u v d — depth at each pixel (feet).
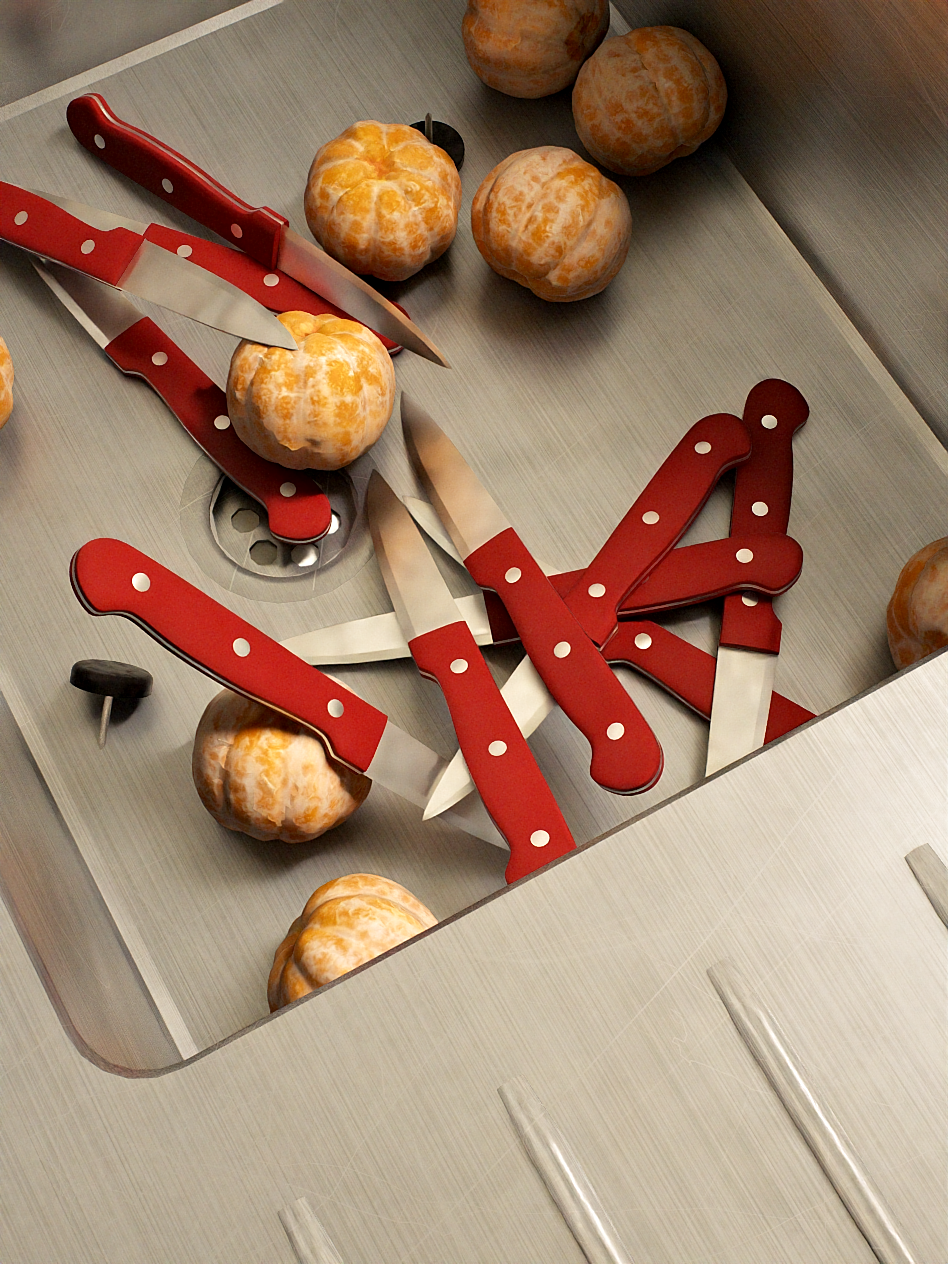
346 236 2.486
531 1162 1.205
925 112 2.195
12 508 2.483
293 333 2.398
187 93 2.755
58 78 2.748
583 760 2.352
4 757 1.907
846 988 1.252
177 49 2.788
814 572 2.457
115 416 2.539
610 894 1.276
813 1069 1.230
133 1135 1.209
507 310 2.611
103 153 2.676
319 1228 1.182
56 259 2.516
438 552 2.463
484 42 2.607
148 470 2.507
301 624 2.421
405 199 2.472
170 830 2.310
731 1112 1.219
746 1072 1.229
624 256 2.524
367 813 2.322
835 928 1.268
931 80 2.152
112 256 2.474
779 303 2.620
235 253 2.607
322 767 2.147
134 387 2.557
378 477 2.495
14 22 2.614
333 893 2.101
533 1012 1.244
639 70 2.516
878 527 2.484
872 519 2.489
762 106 2.556
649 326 2.603
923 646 2.271
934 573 2.240
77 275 2.599
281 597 2.435
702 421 2.482
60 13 2.645
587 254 2.451
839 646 2.416
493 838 2.235
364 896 2.083
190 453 2.518
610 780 2.142
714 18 2.562
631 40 2.548
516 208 2.438
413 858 2.300
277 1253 1.181
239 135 2.726
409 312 2.608
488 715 2.209
